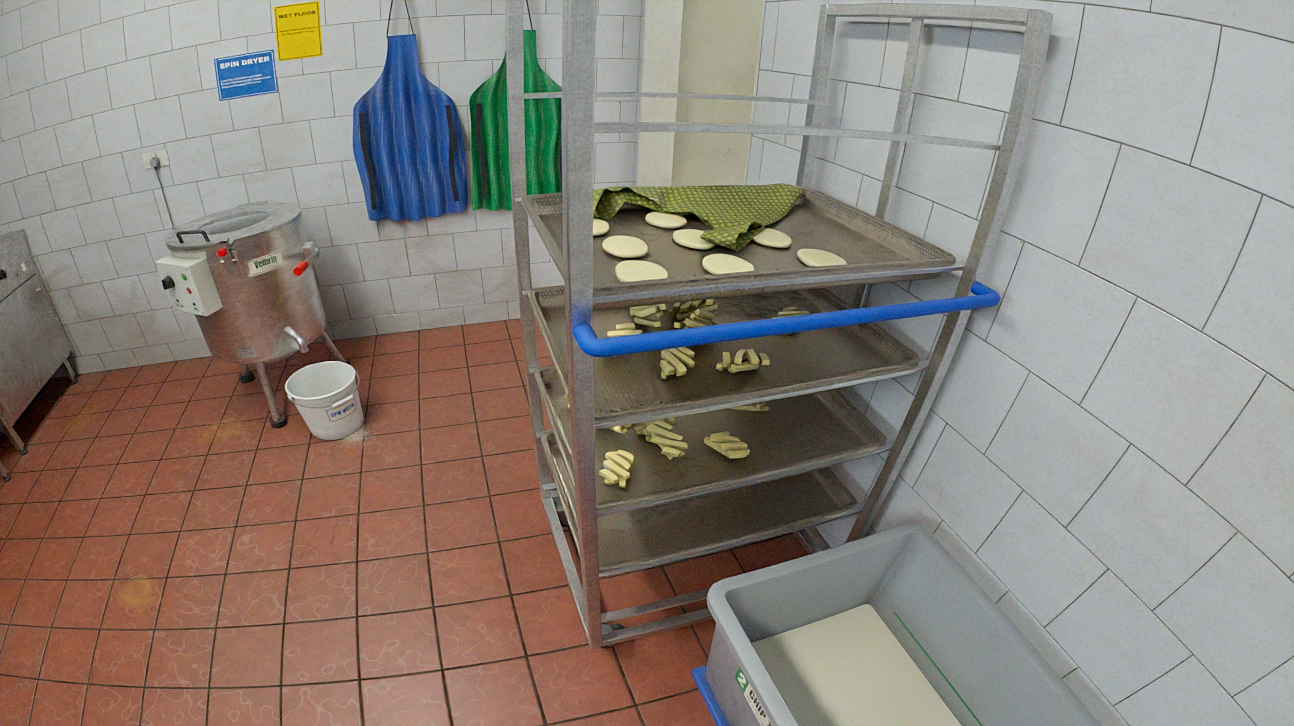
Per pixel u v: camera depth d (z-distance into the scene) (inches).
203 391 79.37
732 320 43.70
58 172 60.76
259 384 82.38
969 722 30.90
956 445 37.28
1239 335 17.98
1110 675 23.90
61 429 66.03
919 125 35.32
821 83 41.02
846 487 51.20
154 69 59.51
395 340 96.92
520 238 41.54
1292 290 15.14
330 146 76.98
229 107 67.70
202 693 36.78
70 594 41.65
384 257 90.52
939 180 34.90
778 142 52.66
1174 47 17.39
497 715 40.79
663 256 33.49
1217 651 17.49
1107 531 25.54
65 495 54.49
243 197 76.31
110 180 65.68
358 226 85.92
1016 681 27.61
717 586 33.34
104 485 57.83
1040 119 26.27
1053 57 24.10
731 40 86.12
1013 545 32.47
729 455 39.93
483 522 61.52
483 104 79.53
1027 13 22.43
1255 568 16.53
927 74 33.25
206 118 67.19
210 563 50.83
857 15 34.59
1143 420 23.42
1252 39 13.46
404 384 85.05
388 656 44.83
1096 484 26.38
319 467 67.04
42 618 37.40
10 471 55.38
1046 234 27.90
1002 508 33.41
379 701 40.41
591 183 20.92
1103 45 20.99
